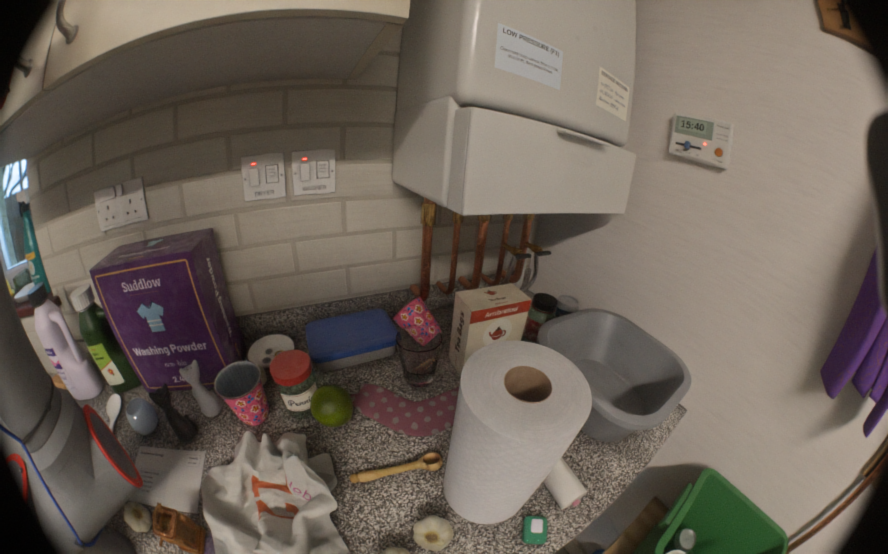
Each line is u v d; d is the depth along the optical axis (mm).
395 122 498
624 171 447
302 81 396
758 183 273
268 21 156
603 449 378
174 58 152
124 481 99
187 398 360
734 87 257
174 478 219
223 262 458
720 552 211
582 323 565
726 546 207
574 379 239
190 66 192
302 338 585
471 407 208
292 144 441
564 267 750
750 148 271
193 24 110
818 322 179
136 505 129
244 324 516
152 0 66
